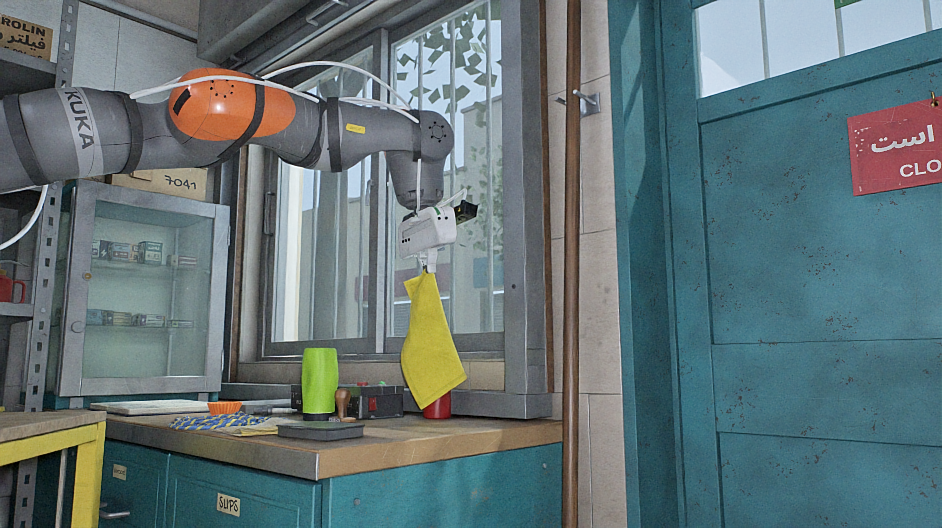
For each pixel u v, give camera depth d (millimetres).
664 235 1268
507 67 1287
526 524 1067
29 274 1865
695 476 1191
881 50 1054
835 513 1045
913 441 971
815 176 1118
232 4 2009
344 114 1182
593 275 1205
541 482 1108
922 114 1001
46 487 1562
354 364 1674
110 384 1643
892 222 1032
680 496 1192
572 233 1160
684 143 1274
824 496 1058
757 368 1136
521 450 1077
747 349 1151
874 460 1016
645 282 1191
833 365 1054
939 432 950
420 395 1239
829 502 1052
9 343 1774
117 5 2103
